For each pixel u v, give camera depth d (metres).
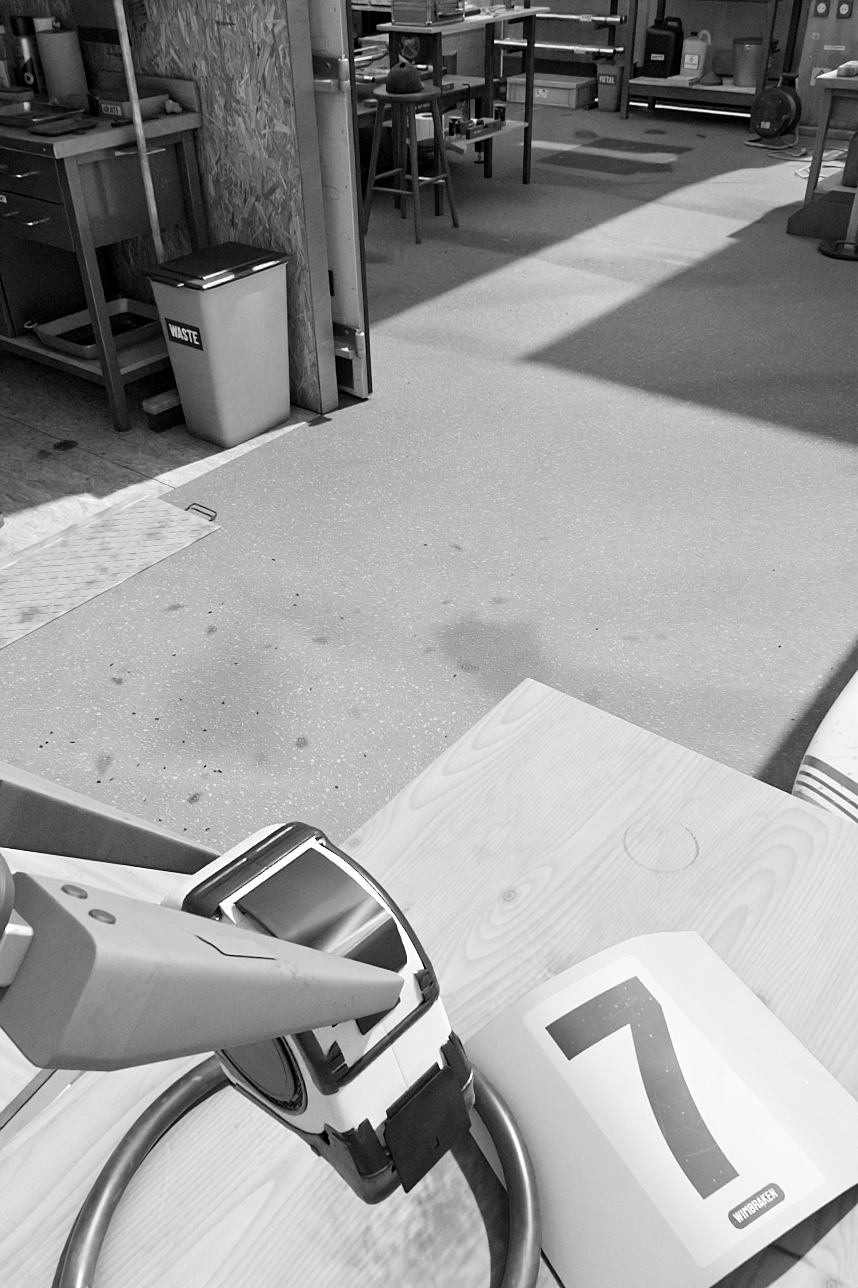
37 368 3.757
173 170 3.141
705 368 3.622
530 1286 0.523
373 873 0.763
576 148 6.522
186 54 2.998
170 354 3.108
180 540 2.749
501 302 4.223
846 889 0.742
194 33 2.941
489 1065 0.616
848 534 2.706
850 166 4.999
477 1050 0.624
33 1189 0.584
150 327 3.392
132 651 2.364
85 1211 0.558
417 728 2.129
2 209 3.107
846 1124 0.581
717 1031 0.607
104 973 0.154
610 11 7.378
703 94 6.836
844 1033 0.651
